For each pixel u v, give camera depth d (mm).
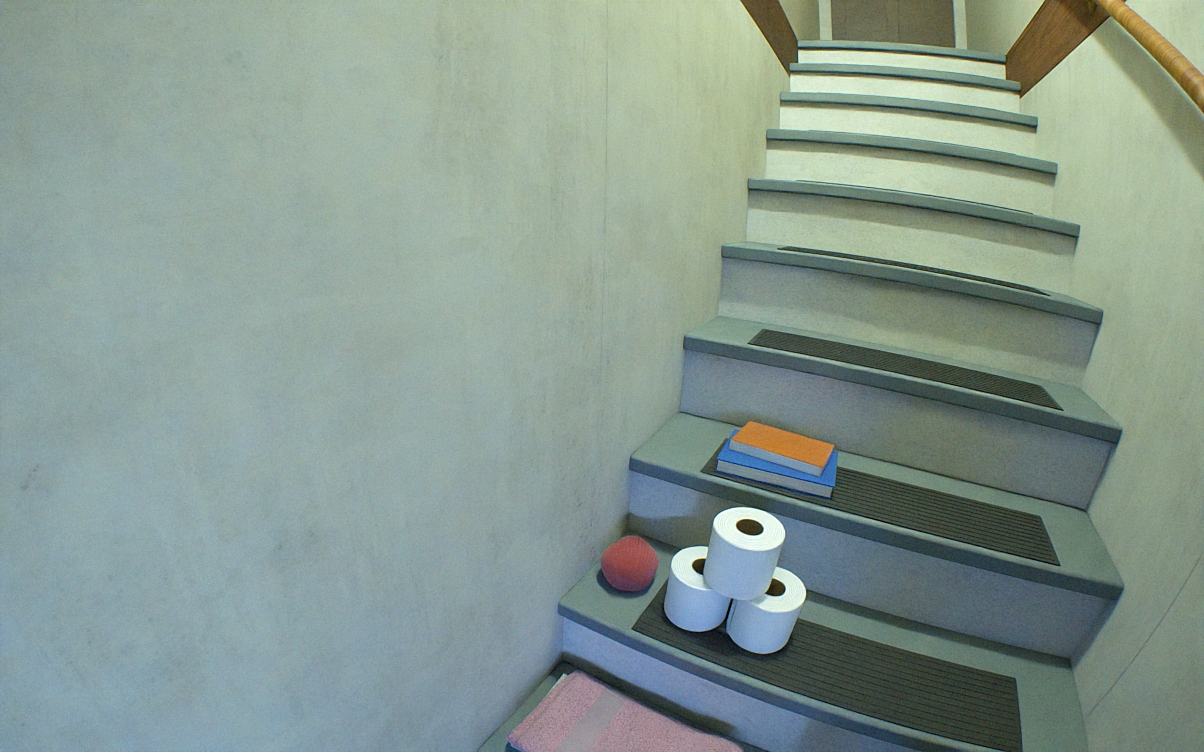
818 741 606
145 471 262
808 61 1796
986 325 867
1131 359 549
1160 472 414
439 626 559
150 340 254
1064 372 770
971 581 620
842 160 1324
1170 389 418
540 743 669
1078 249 804
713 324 1147
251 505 336
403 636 508
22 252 175
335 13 294
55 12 145
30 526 196
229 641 327
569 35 525
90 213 204
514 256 539
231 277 293
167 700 278
